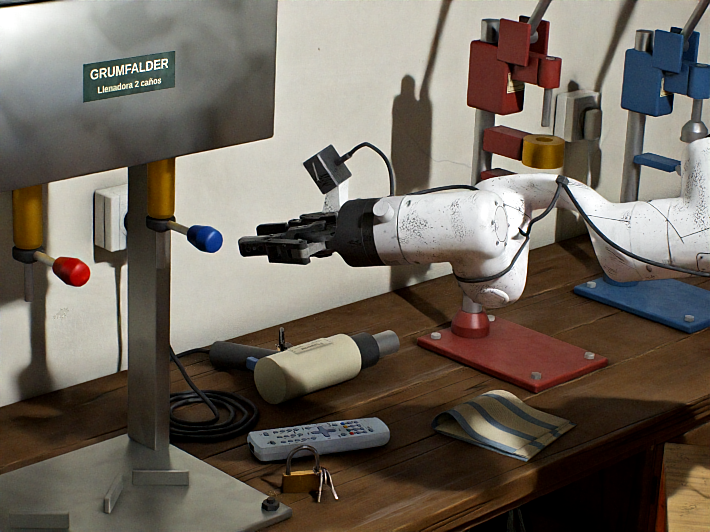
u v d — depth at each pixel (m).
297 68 2.615
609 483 2.559
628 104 2.830
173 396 2.433
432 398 2.473
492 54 2.513
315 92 2.655
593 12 3.087
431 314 2.794
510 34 2.479
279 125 2.620
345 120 2.717
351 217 1.887
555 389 2.523
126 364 2.530
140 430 2.254
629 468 2.525
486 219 1.824
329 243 1.896
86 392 2.440
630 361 2.639
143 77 1.832
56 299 2.408
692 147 1.806
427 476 2.234
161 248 1.988
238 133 1.949
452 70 2.863
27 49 1.720
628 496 2.537
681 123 3.376
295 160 2.663
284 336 2.526
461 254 1.847
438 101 2.859
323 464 2.254
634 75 2.809
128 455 2.226
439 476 2.235
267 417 2.386
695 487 2.228
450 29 2.833
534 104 3.039
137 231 2.170
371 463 2.263
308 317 2.757
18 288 2.357
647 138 3.308
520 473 2.254
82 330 2.455
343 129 2.719
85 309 2.449
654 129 3.317
